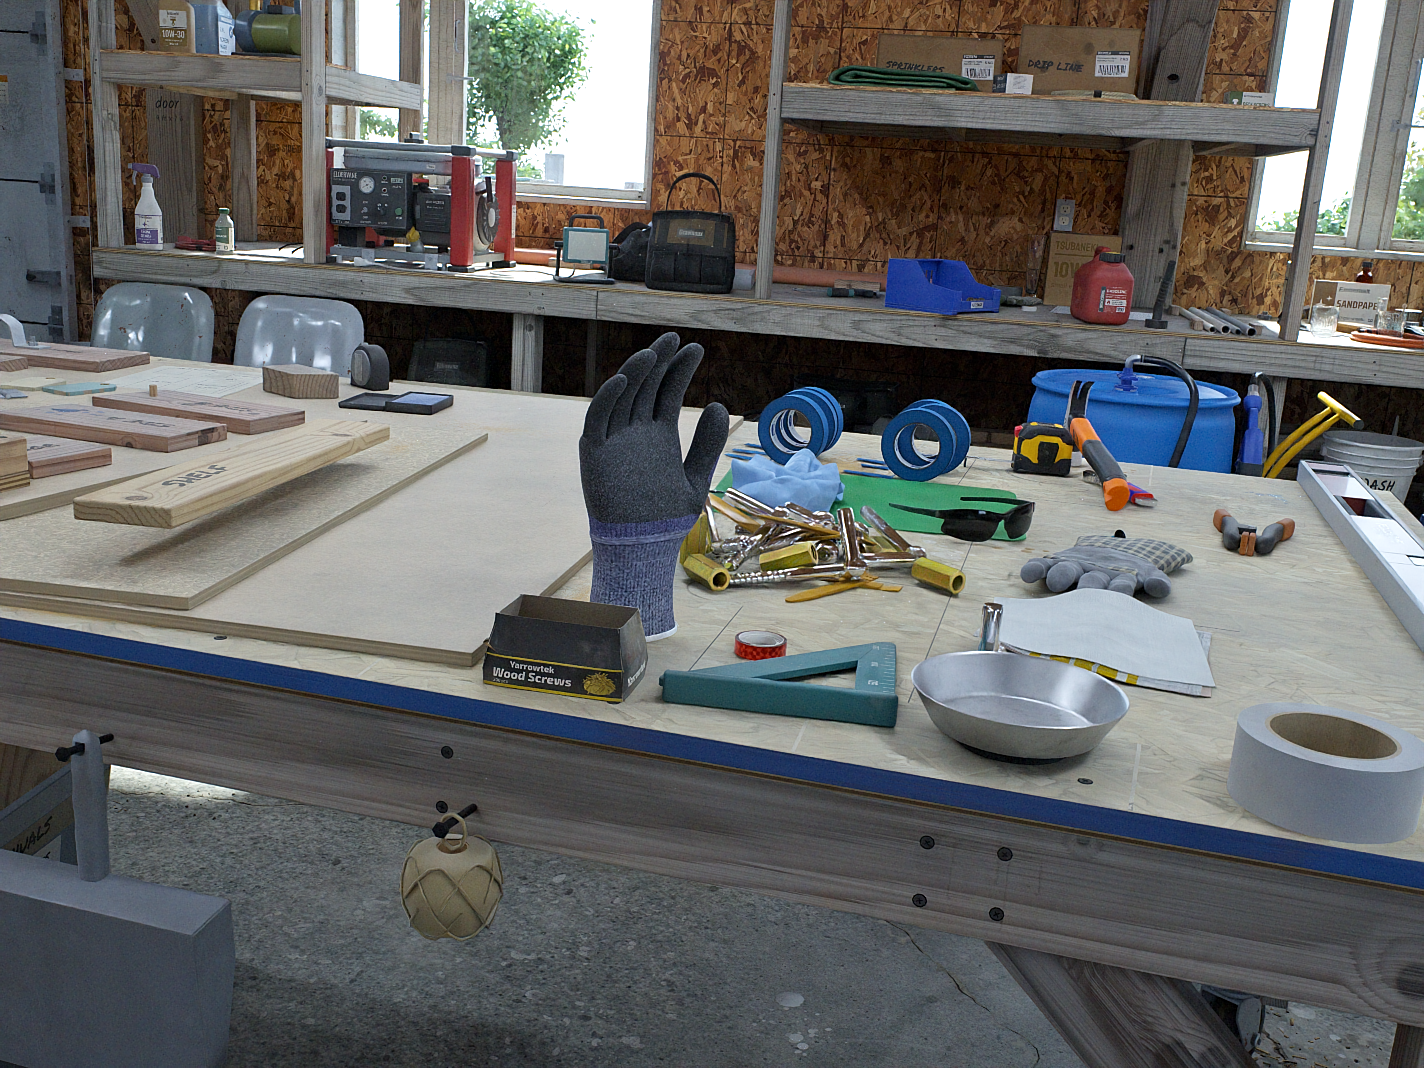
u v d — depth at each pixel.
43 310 5.826
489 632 1.101
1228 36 4.710
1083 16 4.789
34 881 1.106
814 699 0.991
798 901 0.974
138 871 2.625
